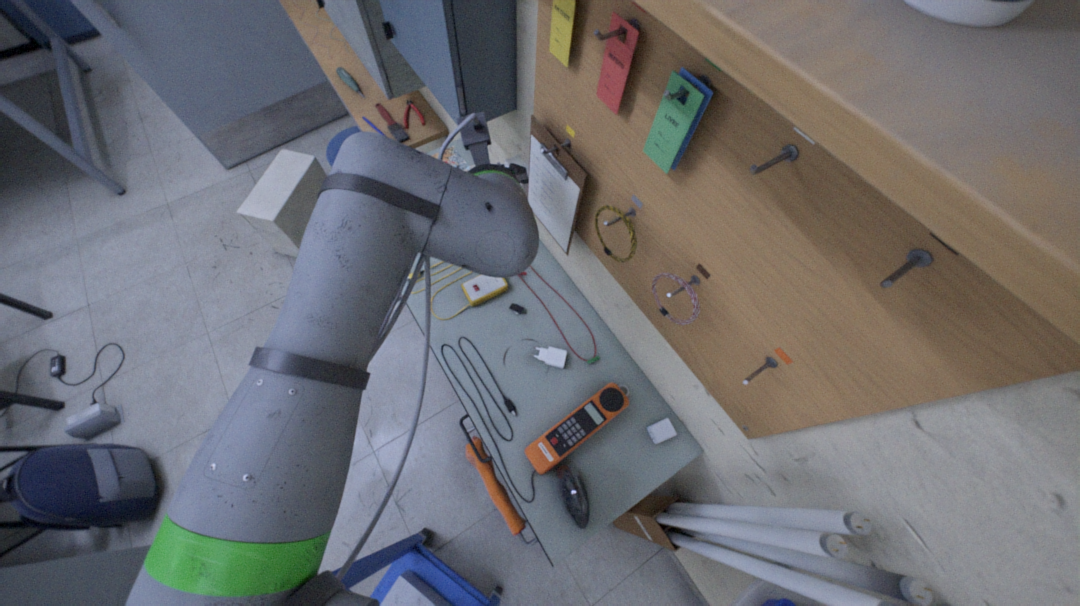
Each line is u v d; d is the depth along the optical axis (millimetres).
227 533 275
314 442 315
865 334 370
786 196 371
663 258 584
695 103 375
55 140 1832
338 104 2357
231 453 292
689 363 665
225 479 285
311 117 2314
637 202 572
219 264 1978
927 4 162
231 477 286
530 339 908
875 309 351
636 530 1201
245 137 2171
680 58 397
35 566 1004
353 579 807
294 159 1852
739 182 408
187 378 1729
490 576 1429
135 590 275
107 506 1337
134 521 1493
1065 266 114
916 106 140
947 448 372
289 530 295
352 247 352
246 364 1759
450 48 615
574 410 812
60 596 1019
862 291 353
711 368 616
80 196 2154
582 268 891
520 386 861
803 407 486
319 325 337
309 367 322
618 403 804
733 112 376
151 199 2149
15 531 1476
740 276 470
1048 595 358
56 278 1936
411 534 1483
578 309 942
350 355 350
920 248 299
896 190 140
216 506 279
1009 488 343
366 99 1308
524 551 1463
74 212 2107
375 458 1596
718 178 428
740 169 400
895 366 361
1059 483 309
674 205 509
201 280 1938
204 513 277
